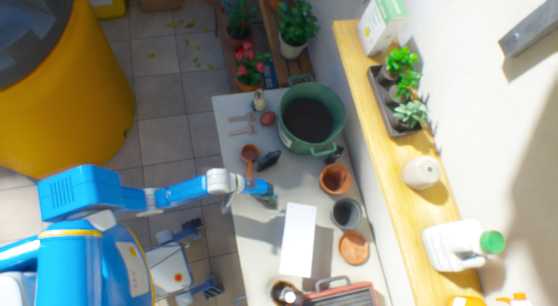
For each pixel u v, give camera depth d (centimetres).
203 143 222.9
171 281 164.2
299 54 170.6
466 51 72.7
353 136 138.8
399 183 83.4
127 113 206.3
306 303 114.3
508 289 70.7
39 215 192.4
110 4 224.4
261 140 138.4
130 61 231.6
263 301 120.3
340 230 132.7
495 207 72.1
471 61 71.9
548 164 57.4
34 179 197.8
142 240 199.1
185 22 248.1
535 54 56.3
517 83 61.1
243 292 199.9
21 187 195.0
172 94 229.5
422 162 78.1
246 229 126.7
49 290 52.2
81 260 55.6
